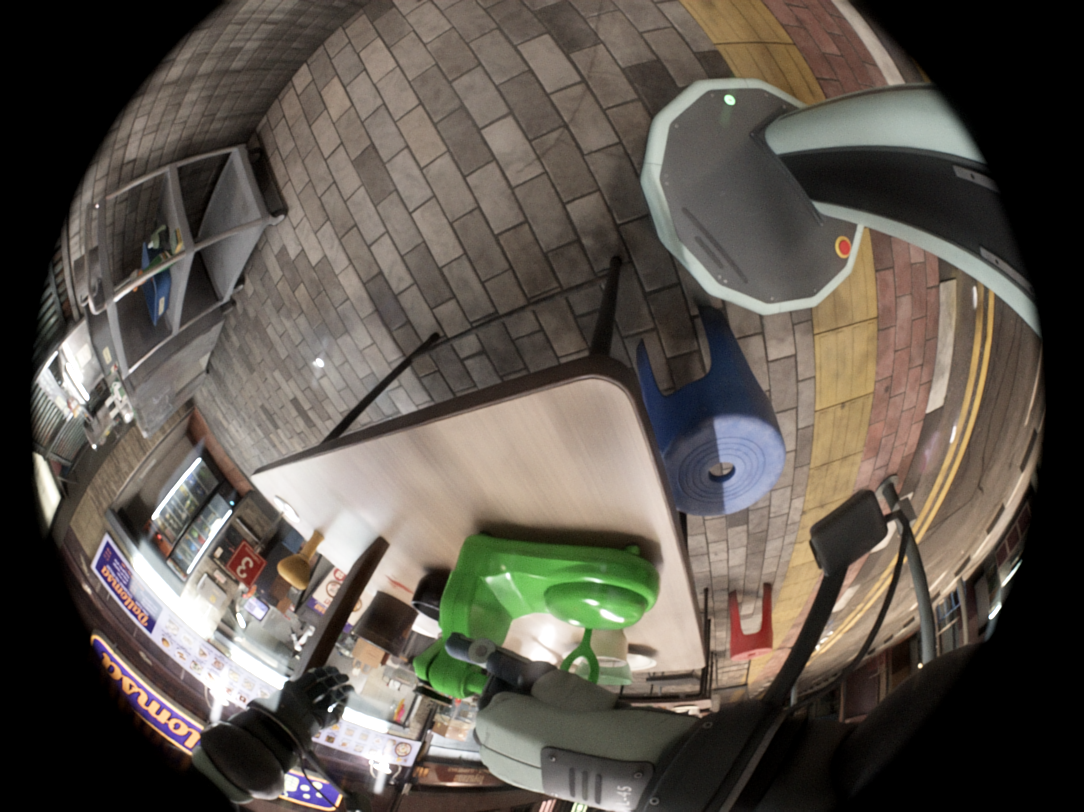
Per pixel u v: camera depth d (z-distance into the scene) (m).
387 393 1.326
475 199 0.812
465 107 0.646
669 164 0.466
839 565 0.058
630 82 0.526
